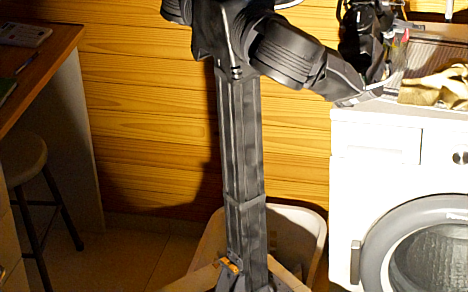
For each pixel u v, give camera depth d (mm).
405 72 2168
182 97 2770
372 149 2071
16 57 2556
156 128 2857
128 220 3088
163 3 1802
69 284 2906
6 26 2671
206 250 2665
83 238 3086
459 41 2278
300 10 2522
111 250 3030
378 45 1788
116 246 3045
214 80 2711
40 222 3132
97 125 2905
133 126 2873
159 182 2972
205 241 2668
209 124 2801
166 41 2677
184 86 2747
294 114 2709
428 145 2045
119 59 2749
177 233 3068
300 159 2792
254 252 1978
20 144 2722
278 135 2763
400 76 2154
